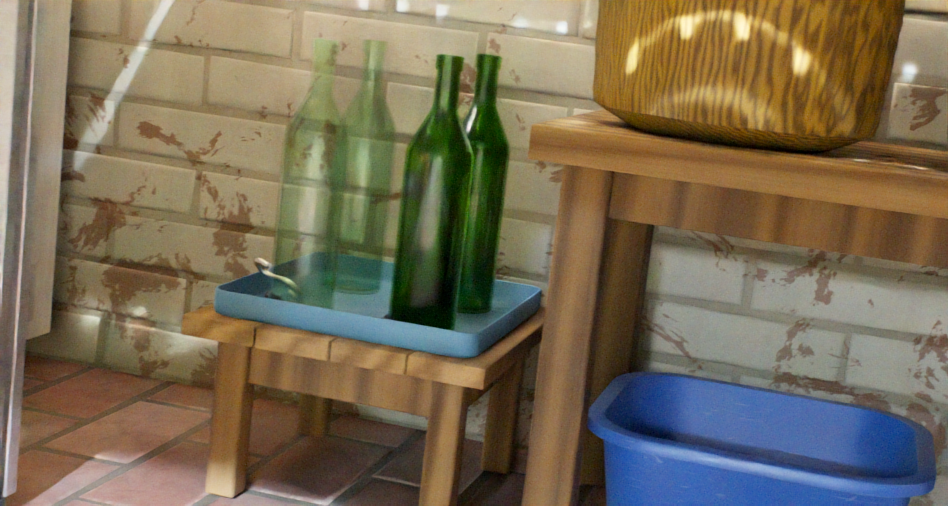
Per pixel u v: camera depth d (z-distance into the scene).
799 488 1.481
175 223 2.025
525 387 1.924
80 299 2.076
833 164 1.370
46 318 2.034
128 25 2.007
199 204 2.014
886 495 1.449
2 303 1.442
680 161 1.402
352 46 1.926
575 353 1.483
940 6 1.731
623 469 1.542
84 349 2.087
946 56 1.737
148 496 1.611
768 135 1.417
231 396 1.611
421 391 1.563
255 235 1.997
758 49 1.388
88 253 2.066
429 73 1.904
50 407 1.888
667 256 1.851
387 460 1.835
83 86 2.035
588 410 1.532
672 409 1.783
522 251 1.900
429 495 1.565
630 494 1.543
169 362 2.054
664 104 1.427
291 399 2.013
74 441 1.764
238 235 2.001
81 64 2.030
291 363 1.598
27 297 1.482
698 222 1.444
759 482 1.491
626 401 1.719
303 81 1.950
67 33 1.978
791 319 1.824
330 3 1.926
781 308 1.824
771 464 1.466
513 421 1.813
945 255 1.388
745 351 1.841
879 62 1.447
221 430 1.619
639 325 1.813
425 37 1.899
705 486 1.508
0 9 1.399
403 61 1.911
